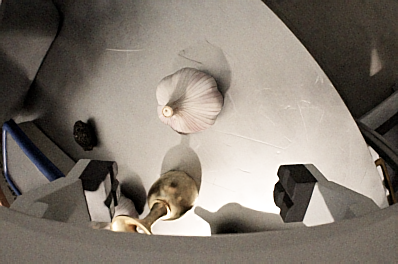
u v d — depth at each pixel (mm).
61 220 65
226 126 228
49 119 317
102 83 266
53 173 254
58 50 281
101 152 291
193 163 249
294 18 879
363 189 191
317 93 190
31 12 199
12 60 219
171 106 175
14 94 279
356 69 829
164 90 196
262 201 233
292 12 874
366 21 732
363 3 703
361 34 768
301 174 80
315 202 75
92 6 246
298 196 77
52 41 274
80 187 72
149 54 237
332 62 869
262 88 208
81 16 255
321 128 196
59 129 313
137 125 262
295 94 198
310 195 77
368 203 57
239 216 246
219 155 238
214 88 196
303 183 75
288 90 200
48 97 308
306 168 85
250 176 232
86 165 80
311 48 892
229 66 213
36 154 264
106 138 282
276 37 191
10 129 274
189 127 201
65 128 307
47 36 252
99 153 292
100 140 287
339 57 850
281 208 85
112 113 270
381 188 181
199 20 211
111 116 272
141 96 252
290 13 879
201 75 193
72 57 274
